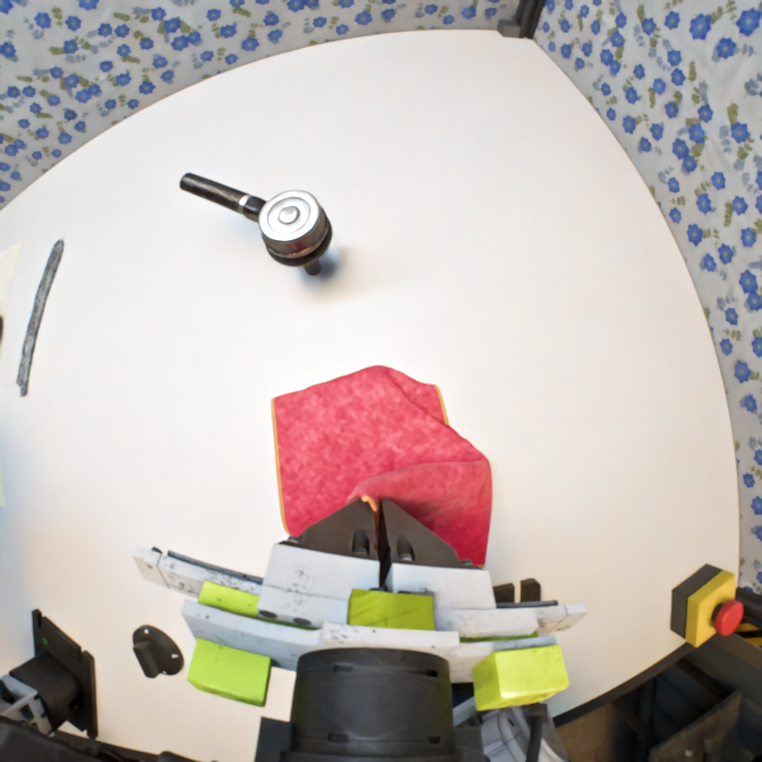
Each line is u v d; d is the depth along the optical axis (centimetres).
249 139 35.3
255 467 30.7
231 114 36.2
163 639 27.5
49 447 31.3
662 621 27.0
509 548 29.2
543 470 30.0
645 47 21.2
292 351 31.9
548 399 30.8
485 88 35.9
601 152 34.4
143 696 26.9
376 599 10.8
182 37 28.5
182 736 26.1
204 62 34.4
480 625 11.2
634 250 32.6
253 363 31.8
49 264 33.9
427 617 10.4
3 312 34.0
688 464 29.4
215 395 31.5
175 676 27.6
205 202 34.3
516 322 31.7
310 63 37.2
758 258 20.8
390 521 17.3
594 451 30.1
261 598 10.7
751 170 17.6
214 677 9.1
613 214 33.2
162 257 33.6
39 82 22.7
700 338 31.1
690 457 29.5
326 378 31.5
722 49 13.7
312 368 31.6
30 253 35.1
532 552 29.1
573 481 29.8
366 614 10.2
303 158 34.6
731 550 27.5
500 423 30.7
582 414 30.5
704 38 14.6
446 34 38.0
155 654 26.1
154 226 34.2
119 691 26.9
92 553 29.6
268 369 31.7
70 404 31.8
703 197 25.3
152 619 28.6
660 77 22.0
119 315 32.9
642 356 31.1
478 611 11.8
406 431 29.6
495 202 33.4
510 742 12.7
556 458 30.1
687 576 27.6
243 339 32.1
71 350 32.6
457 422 30.8
